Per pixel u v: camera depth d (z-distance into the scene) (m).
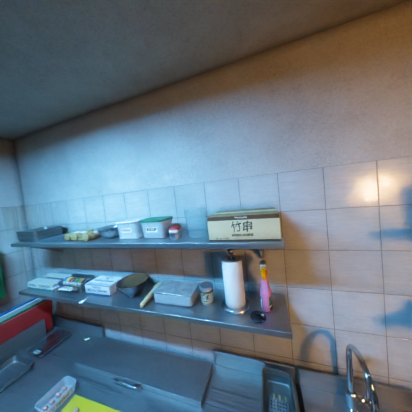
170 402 0.878
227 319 0.766
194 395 0.870
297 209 0.848
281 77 0.823
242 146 0.907
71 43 0.689
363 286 0.786
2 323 1.199
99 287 1.076
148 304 0.936
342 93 0.753
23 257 1.537
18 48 0.686
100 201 1.262
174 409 0.847
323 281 0.837
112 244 0.918
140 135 1.104
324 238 0.821
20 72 0.805
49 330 1.478
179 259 1.087
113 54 0.761
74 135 1.291
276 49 0.820
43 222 1.495
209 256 1.019
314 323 0.865
